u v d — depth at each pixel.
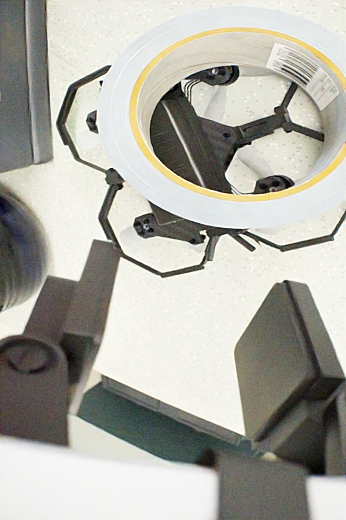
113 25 0.280
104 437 1.154
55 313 0.097
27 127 0.318
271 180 0.240
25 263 0.350
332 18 0.214
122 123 0.189
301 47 0.184
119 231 0.348
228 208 0.190
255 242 0.294
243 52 0.209
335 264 0.272
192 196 0.190
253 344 0.123
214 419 0.379
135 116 0.189
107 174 0.300
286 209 0.189
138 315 0.374
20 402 0.068
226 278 0.316
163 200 0.191
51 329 0.092
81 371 0.084
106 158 0.327
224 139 0.244
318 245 0.273
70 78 0.314
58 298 0.102
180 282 0.338
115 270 0.106
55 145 0.347
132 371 0.407
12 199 0.364
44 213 0.383
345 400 0.090
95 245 0.111
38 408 0.068
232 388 0.354
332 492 0.050
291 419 0.094
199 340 0.351
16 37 0.284
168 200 0.191
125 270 0.361
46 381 0.073
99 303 0.092
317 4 0.215
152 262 0.344
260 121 0.243
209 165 0.243
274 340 0.111
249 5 0.232
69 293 0.104
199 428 1.121
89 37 0.292
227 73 0.232
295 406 0.094
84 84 0.291
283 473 0.051
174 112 0.235
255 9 0.183
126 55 0.187
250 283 0.308
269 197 0.189
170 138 0.236
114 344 0.404
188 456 1.114
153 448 1.132
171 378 0.385
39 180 0.371
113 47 0.287
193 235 0.270
